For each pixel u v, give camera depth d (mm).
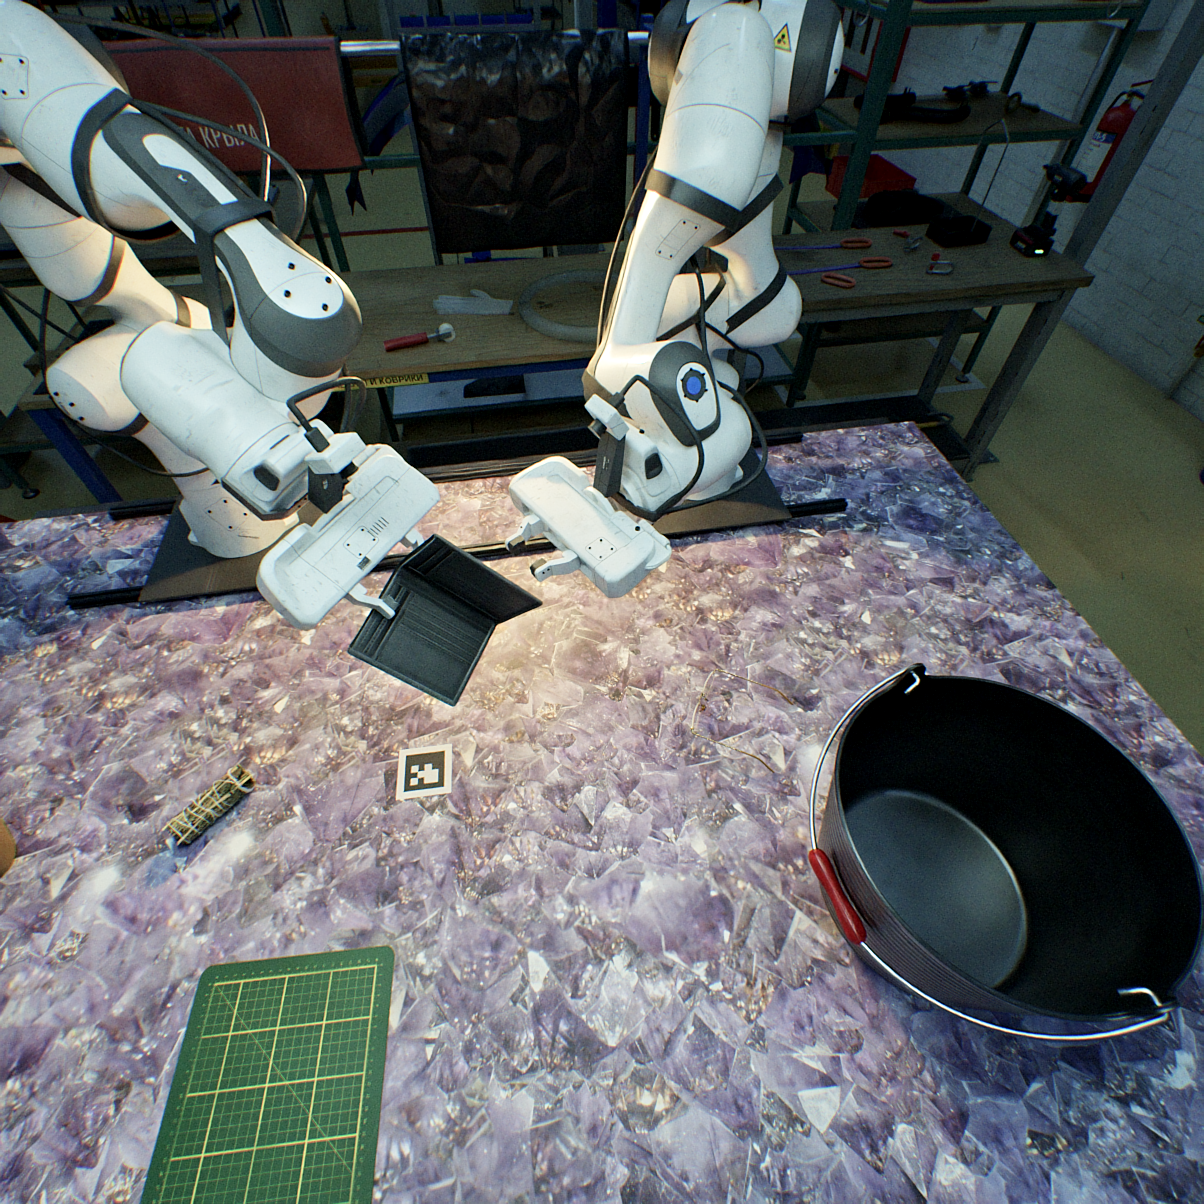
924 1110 647
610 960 734
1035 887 759
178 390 542
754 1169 618
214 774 882
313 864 804
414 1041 684
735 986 718
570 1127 638
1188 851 594
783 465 1328
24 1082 661
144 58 1434
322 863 805
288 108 1534
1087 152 3150
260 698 961
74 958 735
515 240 1840
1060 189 1969
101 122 527
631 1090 657
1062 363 3296
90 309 1841
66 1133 635
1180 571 2342
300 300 529
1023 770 752
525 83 1574
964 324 2566
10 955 737
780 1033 689
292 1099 650
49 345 3410
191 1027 690
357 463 647
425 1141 631
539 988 716
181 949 741
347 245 4280
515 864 804
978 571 1132
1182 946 558
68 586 1108
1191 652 2104
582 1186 610
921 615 1067
